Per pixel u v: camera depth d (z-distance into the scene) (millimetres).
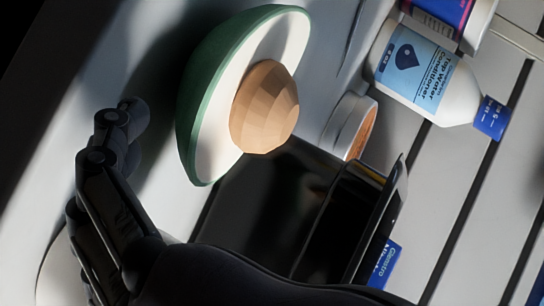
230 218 378
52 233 243
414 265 660
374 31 616
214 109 260
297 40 319
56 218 242
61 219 245
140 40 244
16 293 236
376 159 691
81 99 225
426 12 645
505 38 696
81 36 222
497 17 702
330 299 136
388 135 694
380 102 704
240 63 265
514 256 645
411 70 617
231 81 264
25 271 236
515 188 659
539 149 664
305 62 453
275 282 145
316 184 366
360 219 353
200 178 279
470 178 670
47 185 227
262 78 271
